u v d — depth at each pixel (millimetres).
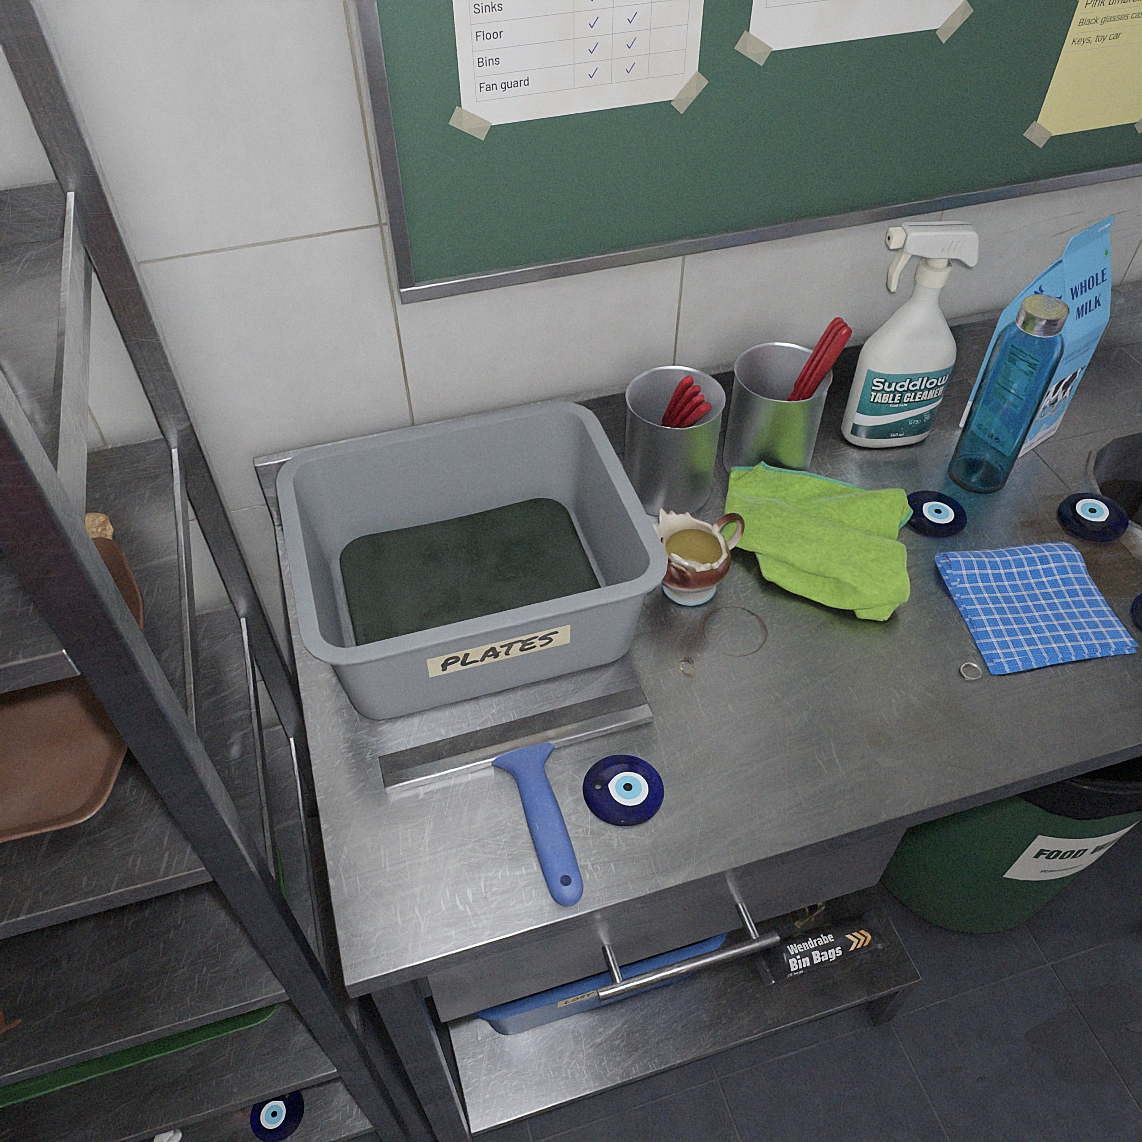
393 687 865
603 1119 1477
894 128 950
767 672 944
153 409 912
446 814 846
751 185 949
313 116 798
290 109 789
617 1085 1341
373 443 973
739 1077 1514
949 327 1167
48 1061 866
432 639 809
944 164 998
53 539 456
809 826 836
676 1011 1397
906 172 991
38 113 709
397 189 839
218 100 769
